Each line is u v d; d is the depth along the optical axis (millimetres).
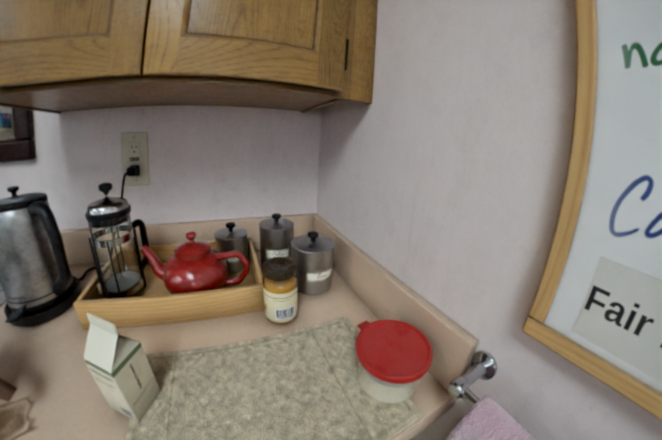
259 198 706
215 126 595
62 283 279
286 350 360
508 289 238
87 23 197
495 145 248
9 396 109
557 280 171
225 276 466
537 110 195
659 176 92
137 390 194
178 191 586
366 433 235
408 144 391
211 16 289
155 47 257
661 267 91
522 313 219
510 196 236
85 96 291
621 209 121
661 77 81
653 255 97
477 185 277
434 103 330
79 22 190
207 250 443
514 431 154
